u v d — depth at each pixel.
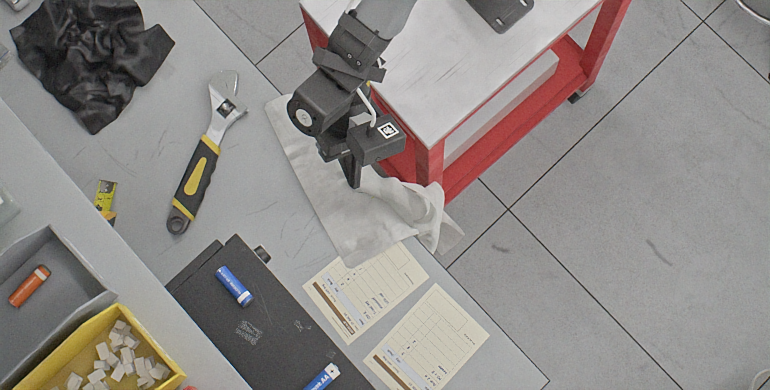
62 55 1.950
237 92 1.942
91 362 1.365
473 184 2.758
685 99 2.815
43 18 1.962
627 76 2.833
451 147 2.458
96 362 1.355
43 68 1.956
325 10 1.998
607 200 2.746
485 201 2.747
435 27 1.988
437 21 1.991
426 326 1.836
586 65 2.576
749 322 2.663
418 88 1.957
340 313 1.842
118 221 1.887
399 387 1.810
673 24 2.870
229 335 1.426
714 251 2.710
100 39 1.938
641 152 2.778
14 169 1.436
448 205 2.744
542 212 2.738
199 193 1.877
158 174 1.909
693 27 2.868
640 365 2.637
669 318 2.667
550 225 2.729
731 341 2.651
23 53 1.944
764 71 2.834
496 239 2.721
